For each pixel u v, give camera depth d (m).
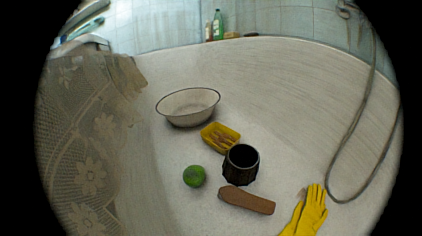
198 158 0.389
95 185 0.069
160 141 0.453
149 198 0.191
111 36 0.350
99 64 0.128
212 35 0.669
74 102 0.060
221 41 0.536
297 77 0.293
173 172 0.336
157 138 0.466
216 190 0.292
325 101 0.232
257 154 0.291
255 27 0.377
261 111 0.489
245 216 0.225
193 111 0.653
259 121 0.507
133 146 0.261
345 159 0.183
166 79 0.755
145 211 0.146
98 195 0.063
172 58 0.707
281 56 0.309
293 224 0.170
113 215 0.069
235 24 0.456
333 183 0.210
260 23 0.342
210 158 0.388
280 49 0.298
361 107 0.113
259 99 0.482
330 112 0.225
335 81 0.178
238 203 0.224
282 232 0.163
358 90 0.113
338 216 0.119
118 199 0.101
